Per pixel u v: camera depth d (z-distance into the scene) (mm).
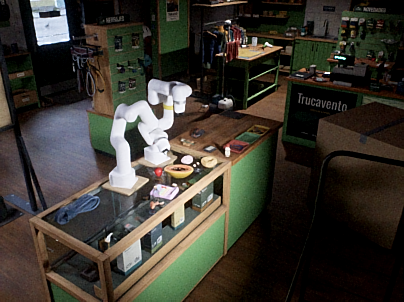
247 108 6366
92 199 2063
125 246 1805
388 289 2166
